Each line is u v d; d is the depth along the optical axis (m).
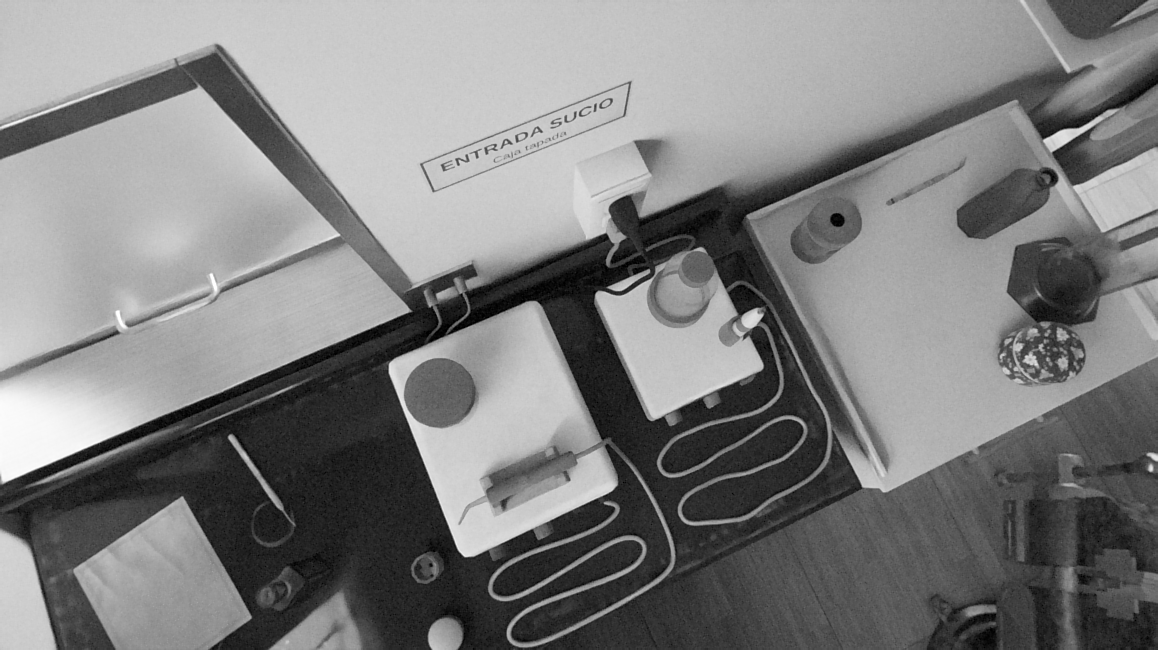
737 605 1.667
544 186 0.659
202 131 0.558
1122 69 0.952
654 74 0.545
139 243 0.667
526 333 0.782
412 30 0.377
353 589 0.807
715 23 0.512
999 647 1.506
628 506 0.839
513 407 0.762
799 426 0.869
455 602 0.808
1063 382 0.874
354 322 0.825
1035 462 1.771
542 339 0.781
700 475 0.851
